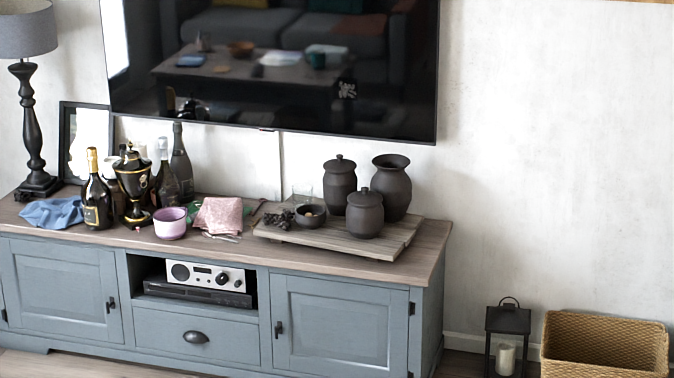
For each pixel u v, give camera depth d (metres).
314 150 3.793
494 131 3.571
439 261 3.657
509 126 3.549
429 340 3.622
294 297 3.538
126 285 3.710
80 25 3.853
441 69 3.534
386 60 3.509
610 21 3.314
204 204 3.721
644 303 3.675
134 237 3.619
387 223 3.603
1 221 3.744
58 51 3.924
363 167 3.765
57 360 3.908
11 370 3.851
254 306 3.673
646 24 3.287
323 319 3.535
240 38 3.625
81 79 3.946
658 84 3.352
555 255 3.695
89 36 3.861
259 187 3.920
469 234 3.756
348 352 3.561
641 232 3.571
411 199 3.599
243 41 3.627
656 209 3.523
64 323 3.863
